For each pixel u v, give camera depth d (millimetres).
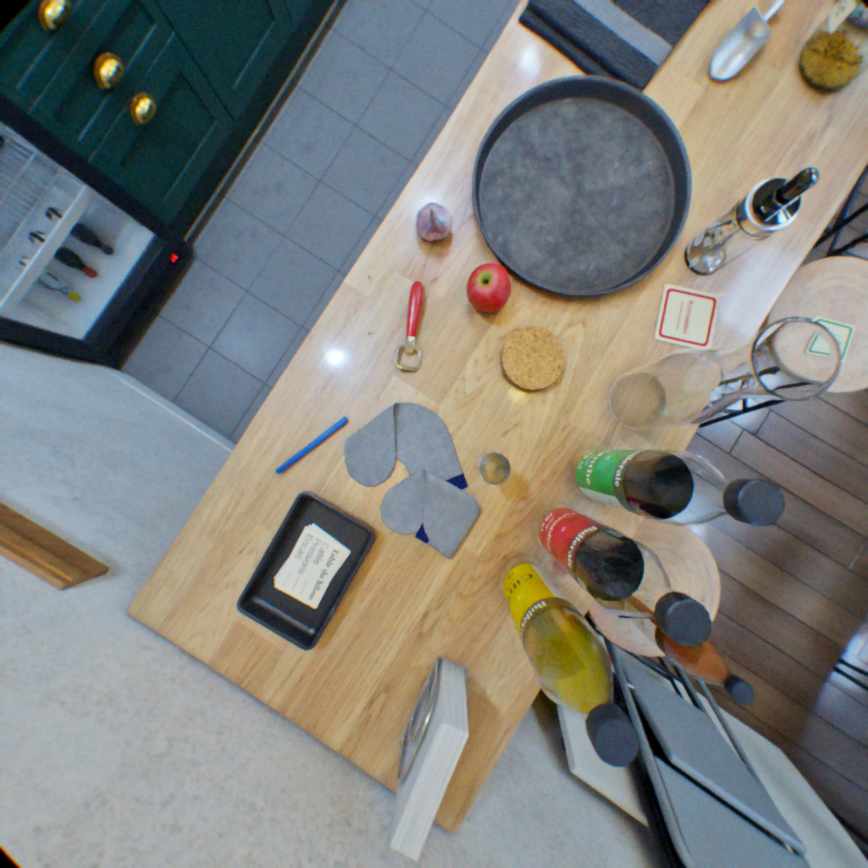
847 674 1428
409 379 549
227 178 1535
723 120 565
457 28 1561
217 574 538
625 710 994
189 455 1160
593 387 549
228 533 540
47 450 790
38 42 899
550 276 551
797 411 1504
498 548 540
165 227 1327
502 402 548
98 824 351
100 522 684
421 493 537
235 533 541
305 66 1554
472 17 1563
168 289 1518
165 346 1509
